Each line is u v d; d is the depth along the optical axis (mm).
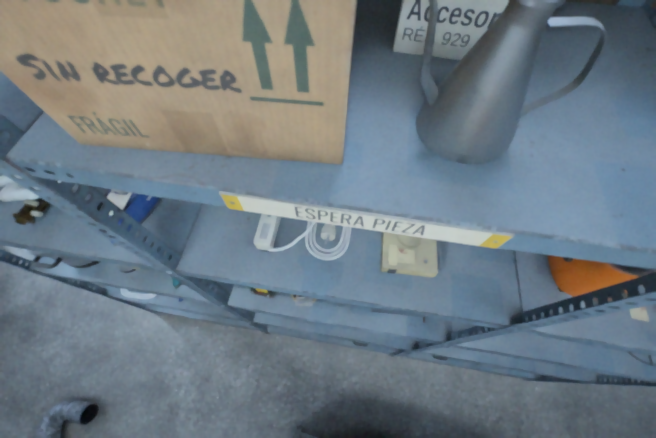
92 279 1078
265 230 656
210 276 671
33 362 1767
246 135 286
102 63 230
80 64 232
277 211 313
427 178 306
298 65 215
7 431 1610
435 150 315
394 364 1761
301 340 1823
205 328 1856
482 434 1603
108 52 221
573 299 501
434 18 237
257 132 281
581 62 392
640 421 1630
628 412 1650
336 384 1713
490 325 653
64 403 1593
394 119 345
